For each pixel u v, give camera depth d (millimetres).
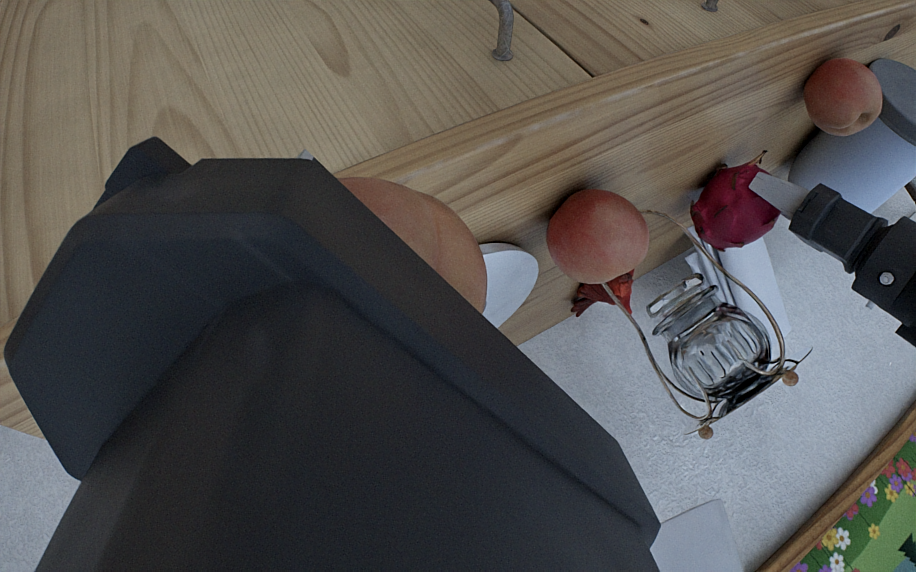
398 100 297
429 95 300
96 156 270
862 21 389
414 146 263
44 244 237
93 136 279
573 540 54
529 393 71
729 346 367
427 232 127
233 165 57
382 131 282
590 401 645
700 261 658
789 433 626
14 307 217
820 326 712
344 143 277
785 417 638
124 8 358
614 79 300
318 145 275
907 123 453
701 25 360
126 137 278
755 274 657
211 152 272
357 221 60
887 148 492
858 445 617
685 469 602
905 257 354
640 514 81
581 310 634
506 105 297
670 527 258
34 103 297
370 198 125
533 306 561
